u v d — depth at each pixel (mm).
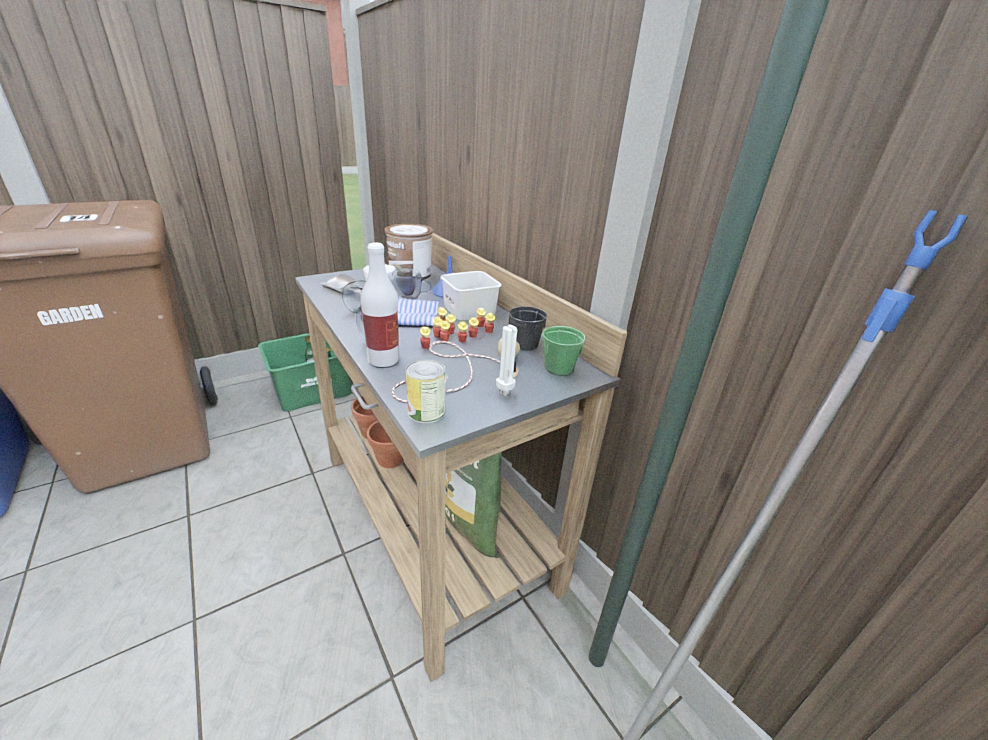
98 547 1532
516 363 1080
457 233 1731
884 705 795
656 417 1089
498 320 1301
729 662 1065
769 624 954
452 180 1661
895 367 668
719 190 834
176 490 1770
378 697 1181
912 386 660
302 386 2219
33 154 1723
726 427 931
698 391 970
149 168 1925
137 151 1886
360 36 2089
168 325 1554
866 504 739
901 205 623
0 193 1725
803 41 546
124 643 1267
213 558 1515
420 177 1882
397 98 1915
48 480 1783
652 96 866
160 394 1658
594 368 1077
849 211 679
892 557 732
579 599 1450
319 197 2352
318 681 1207
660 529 1164
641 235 973
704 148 834
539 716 1162
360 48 2118
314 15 2006
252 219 2232
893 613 742
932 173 592
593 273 1161
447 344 1150
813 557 842
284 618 1350
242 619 1341
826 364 747
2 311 1296
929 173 594
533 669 1260
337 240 2498
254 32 1921
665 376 1037
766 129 597
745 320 852
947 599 680
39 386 1440
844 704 851
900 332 653
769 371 834
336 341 1278
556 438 1466
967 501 640
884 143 629
